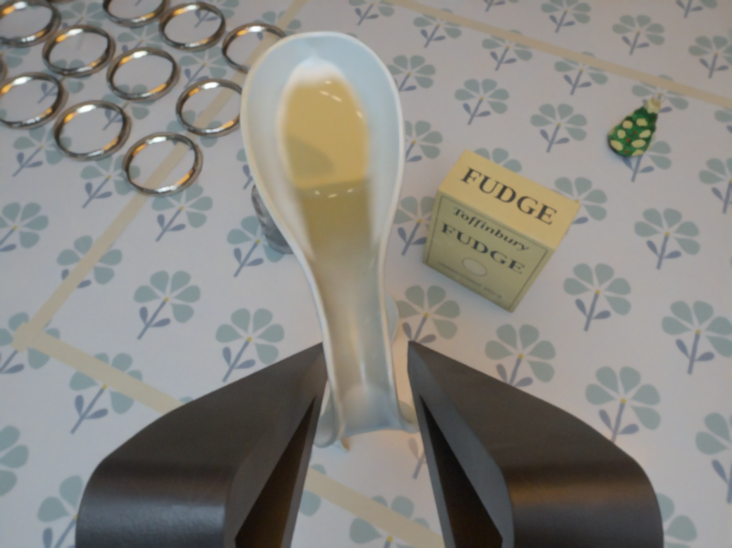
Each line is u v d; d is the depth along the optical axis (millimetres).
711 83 525
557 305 421
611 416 383
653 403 387
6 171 483
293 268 437
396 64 541
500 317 417
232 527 70
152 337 412
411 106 515
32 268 439
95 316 420
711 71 532
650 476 365
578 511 67
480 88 525
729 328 412
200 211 463
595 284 429
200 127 505
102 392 393
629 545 67
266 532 101
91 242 450
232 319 418
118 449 75
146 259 442
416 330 413
